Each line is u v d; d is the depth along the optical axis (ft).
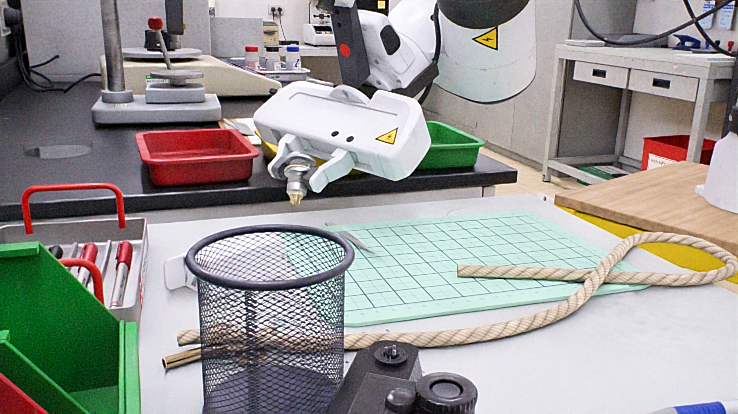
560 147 13.193
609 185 3.471
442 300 1.756
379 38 2.161
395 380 0.720
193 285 1.807
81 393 1.308
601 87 13.108
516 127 14.462
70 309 1.263
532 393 1.370
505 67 2.238
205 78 4.544
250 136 3.440
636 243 2.205
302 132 2.228
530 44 2.239
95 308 1.278
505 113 14.844
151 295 1.770
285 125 2.281
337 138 2.146
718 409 1.286
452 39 2.218
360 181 2.706
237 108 4.360
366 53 2.229
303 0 18.221
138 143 2.723
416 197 2.830
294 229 1.327
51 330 1.263
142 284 1.735
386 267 1.964
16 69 5.086
